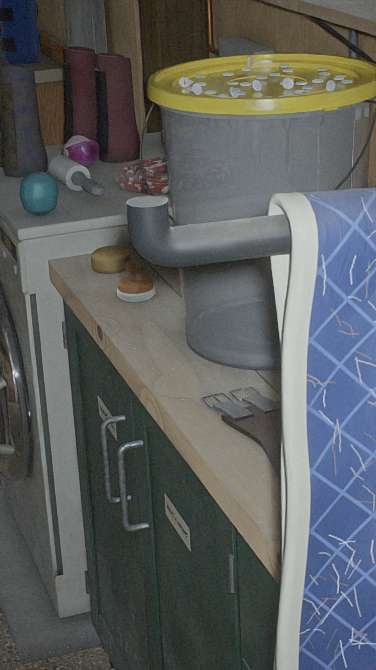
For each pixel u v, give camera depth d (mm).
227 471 1514
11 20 4060
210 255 767
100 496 2288
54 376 2444
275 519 1407
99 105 2705
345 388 814
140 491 1962
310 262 766
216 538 1634
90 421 2262
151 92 1710
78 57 2747
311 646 884
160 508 1886
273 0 2103
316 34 2531
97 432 2221
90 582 2486
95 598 2464
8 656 2633
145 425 1864
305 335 788
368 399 820
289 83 1704
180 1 3097
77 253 2374
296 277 768
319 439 823
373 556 867
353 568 870
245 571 1530
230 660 1644
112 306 2038
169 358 1834
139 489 1967
